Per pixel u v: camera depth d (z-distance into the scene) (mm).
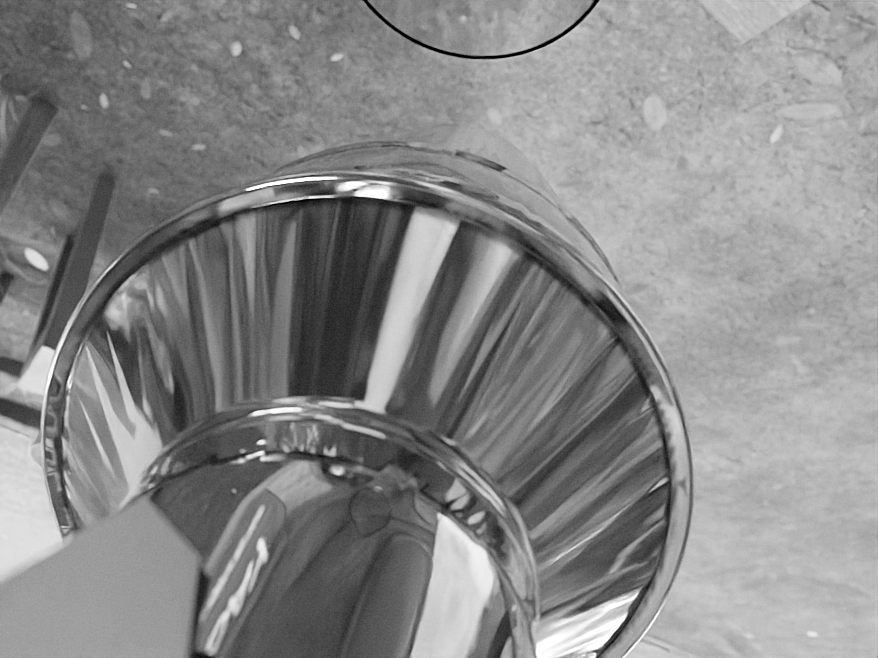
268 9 1563
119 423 102
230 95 1753
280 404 90
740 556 3551
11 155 1738
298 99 1738
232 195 104
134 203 2092
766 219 1856
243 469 77
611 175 1805
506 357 97
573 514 99
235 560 66
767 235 1898
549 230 112
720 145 1697
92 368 110
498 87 1646
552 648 104
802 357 2279
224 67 1692
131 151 1934
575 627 106
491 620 74
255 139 1851
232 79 1716
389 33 1573
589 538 101
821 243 1898
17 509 4042
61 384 116
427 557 73
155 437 96
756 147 1690
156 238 107
